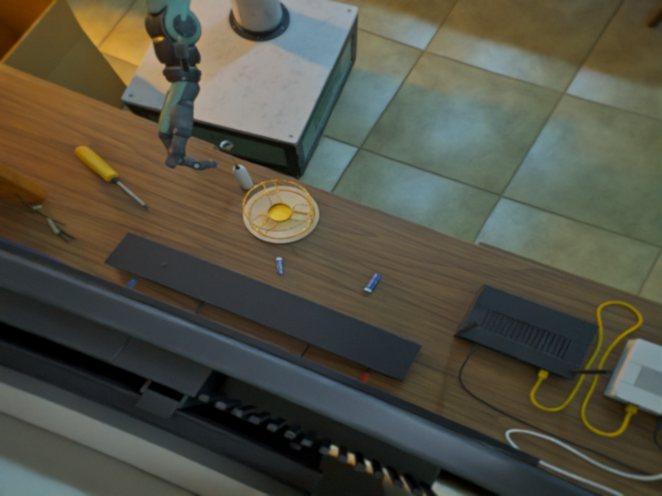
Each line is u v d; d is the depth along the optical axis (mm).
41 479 308
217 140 1613
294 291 1128
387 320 1107
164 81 1527
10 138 1238
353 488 528
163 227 1174
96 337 390
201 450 423
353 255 1148
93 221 1180
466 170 1764
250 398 433
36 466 323
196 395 381
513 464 279
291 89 1516
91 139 1236
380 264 1142
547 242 1689
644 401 1017
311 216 1114
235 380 438
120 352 386
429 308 1113
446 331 1099
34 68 1455
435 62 1880
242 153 1660
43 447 358
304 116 1491
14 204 1193
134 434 393
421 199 1738
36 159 1223
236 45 1557
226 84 1523
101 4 1960
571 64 1865
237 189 1197
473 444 282
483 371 1075
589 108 1818
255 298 1064
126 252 1096
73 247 1163
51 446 365
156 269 1084
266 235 1153
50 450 357
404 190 1748
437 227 1709
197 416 436
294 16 1581
